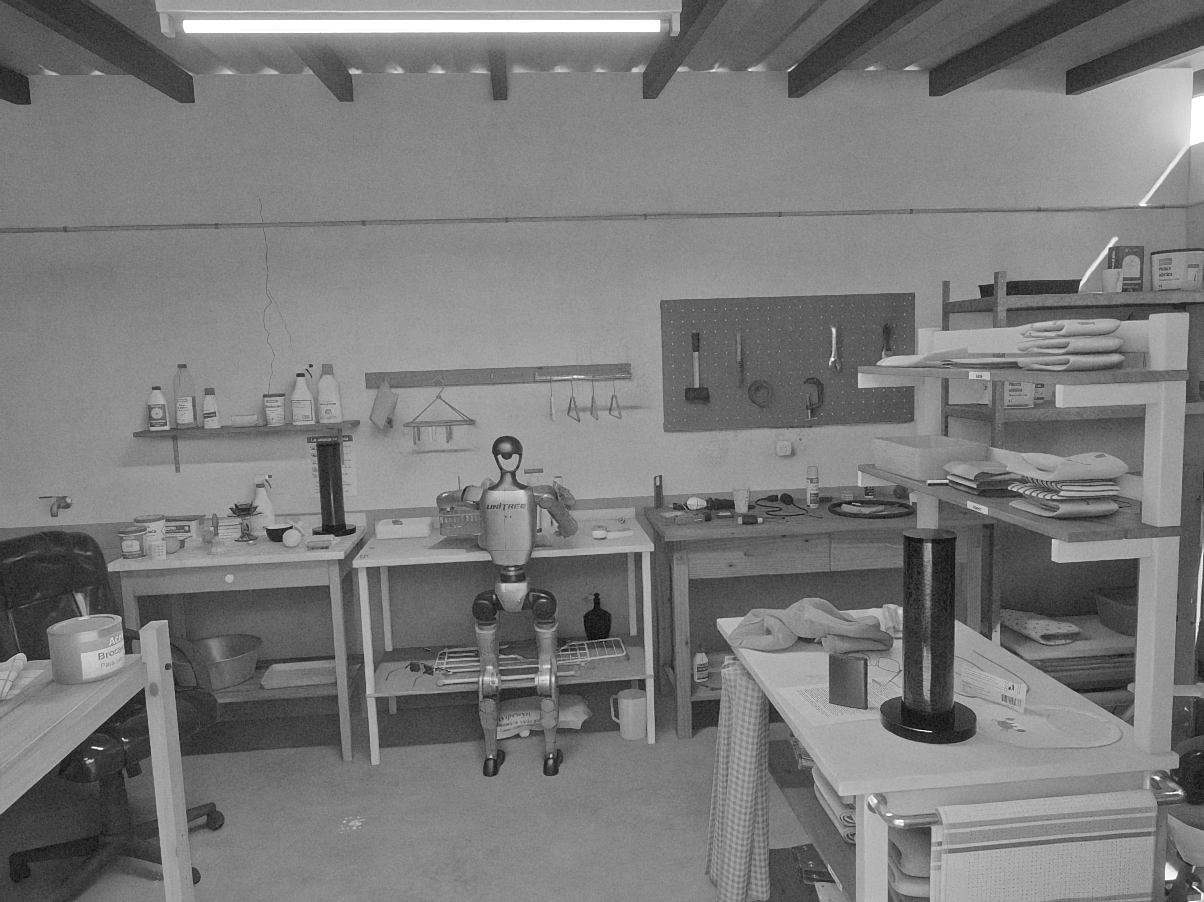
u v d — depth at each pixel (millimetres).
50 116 3743
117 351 3876
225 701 3580
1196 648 3193
